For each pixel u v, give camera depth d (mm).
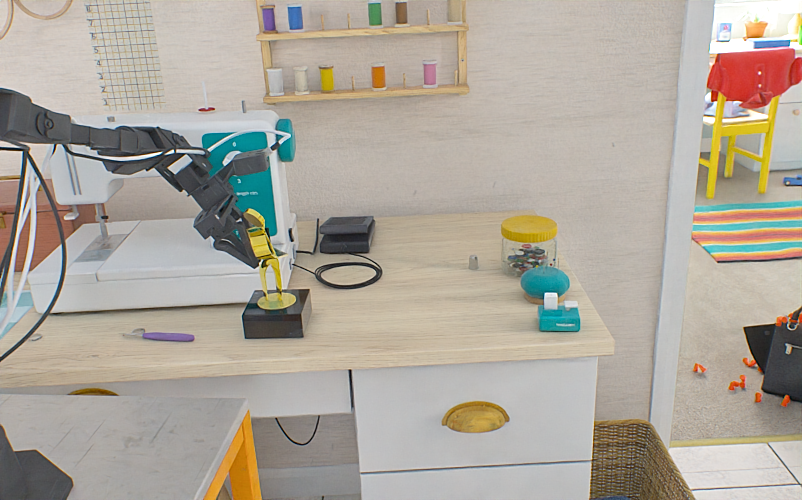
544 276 1180
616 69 1554
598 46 1536
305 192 1634
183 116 1242
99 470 827
